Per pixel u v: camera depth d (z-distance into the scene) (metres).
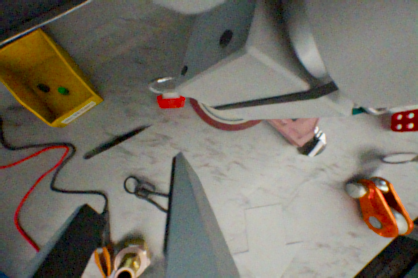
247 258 0.289
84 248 0.054
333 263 0.310
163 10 0.298
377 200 0.292
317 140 0.298
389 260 1.300
